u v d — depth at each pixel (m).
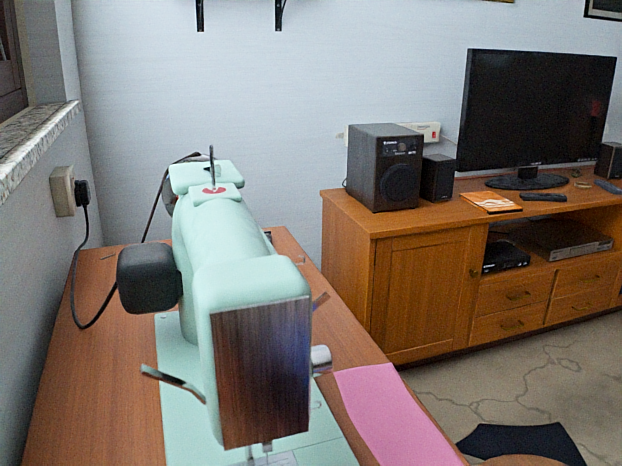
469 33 1.777
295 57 1.600
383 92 1.752
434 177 1.558
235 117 1.610
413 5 1.665
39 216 0.777
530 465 0.792
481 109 1.617
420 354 1.633
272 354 0.321
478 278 1.596
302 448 0.454
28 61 1.090
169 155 1.583
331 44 1.623
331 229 1.689
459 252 1.525
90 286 0.771
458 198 1.649
